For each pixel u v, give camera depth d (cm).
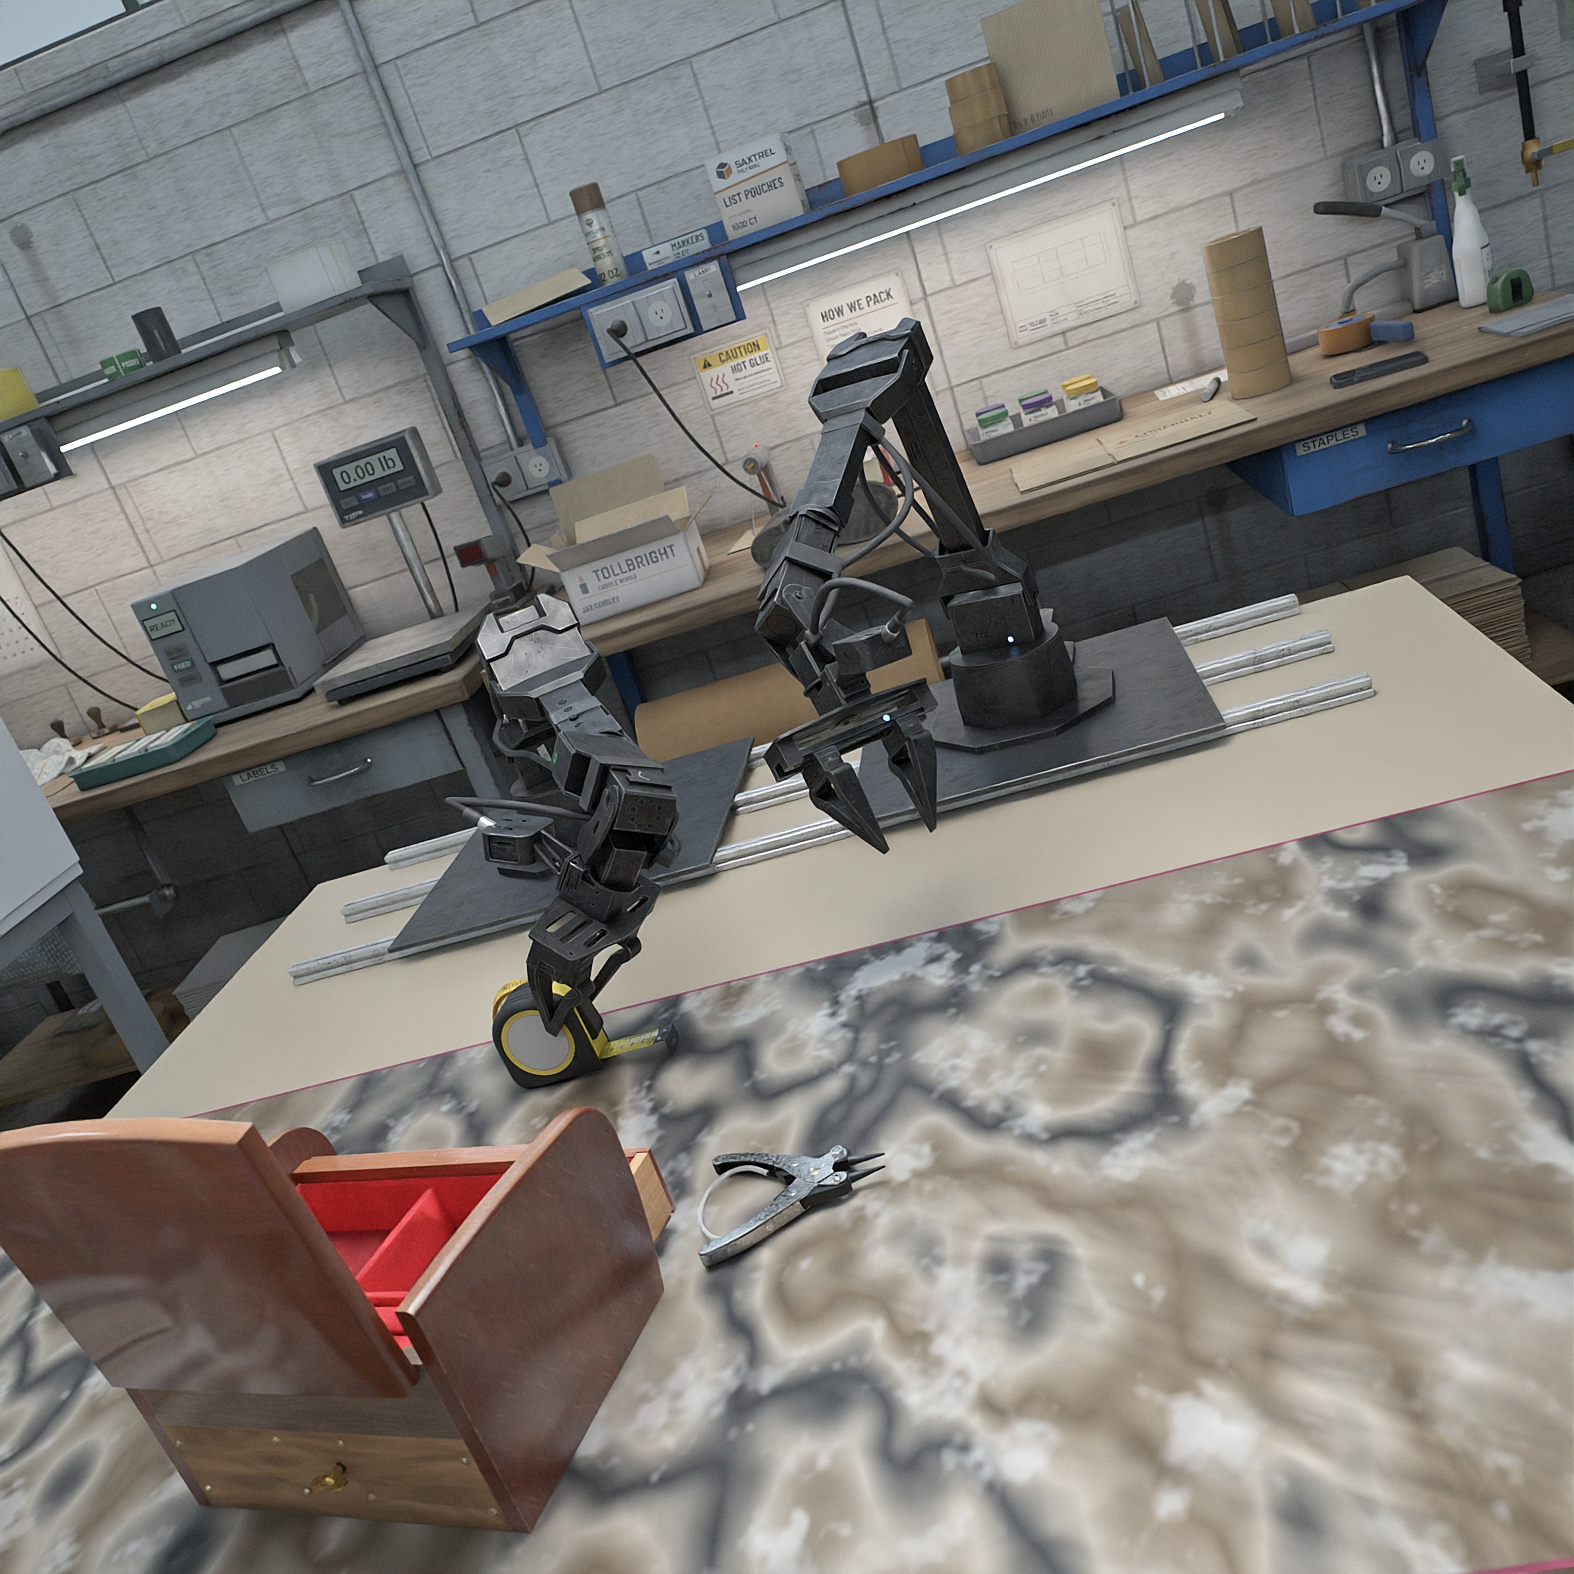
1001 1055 99.9
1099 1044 97.2
